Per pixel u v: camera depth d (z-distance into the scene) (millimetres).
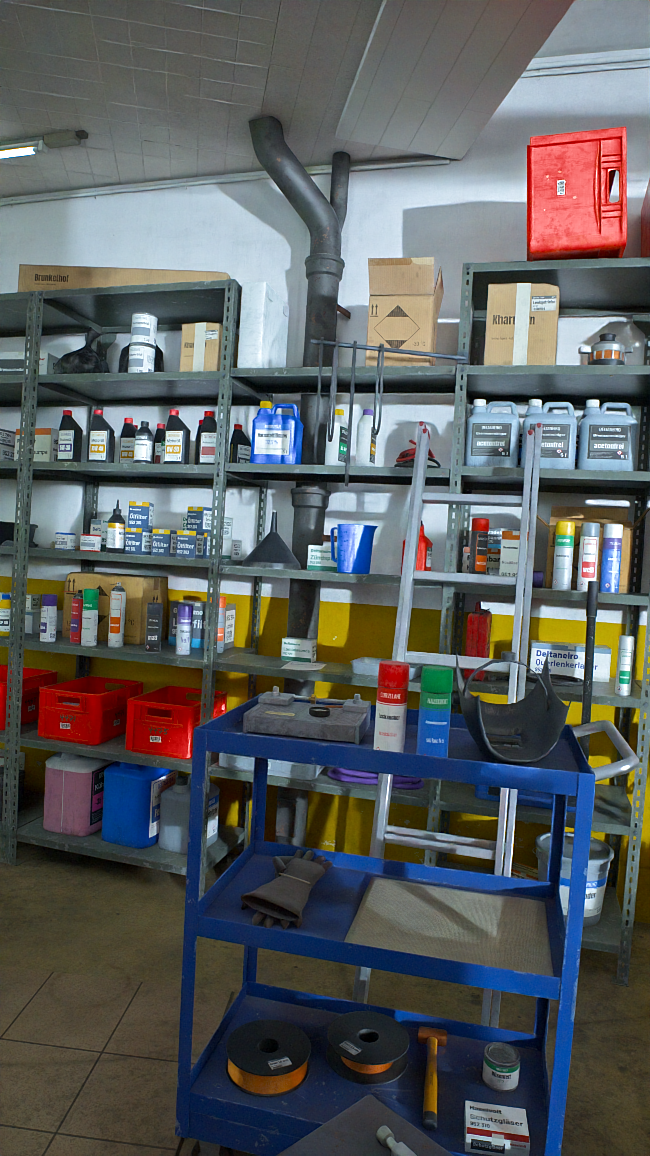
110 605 3085
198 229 3429
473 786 2820
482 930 1600
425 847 2176
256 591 3334
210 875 3149
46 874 3044
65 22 2406
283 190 3049
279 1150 1488
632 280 2626
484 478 2904
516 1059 1656
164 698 3311
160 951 2513
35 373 3094
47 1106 1754
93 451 3074
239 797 3393
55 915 2707
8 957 2402
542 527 3023
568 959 1351
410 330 2656
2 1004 2145
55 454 3447
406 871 1865
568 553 2542
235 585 3390
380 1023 1791
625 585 2645
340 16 2324
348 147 3105
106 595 3244
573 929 1349
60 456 3109
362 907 1678
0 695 3175
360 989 2097
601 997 2378
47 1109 1744
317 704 1837
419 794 2684
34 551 3073
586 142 2370
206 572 3428
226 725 1690
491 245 3069
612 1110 1854
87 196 3591
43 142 3122
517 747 1630
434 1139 1487
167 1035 2064
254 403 3327
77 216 3607
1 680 3623
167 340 3475
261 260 3346
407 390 2948
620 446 2496
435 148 3018
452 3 2197
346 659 3251
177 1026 2109
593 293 2778
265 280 3341
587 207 2377
